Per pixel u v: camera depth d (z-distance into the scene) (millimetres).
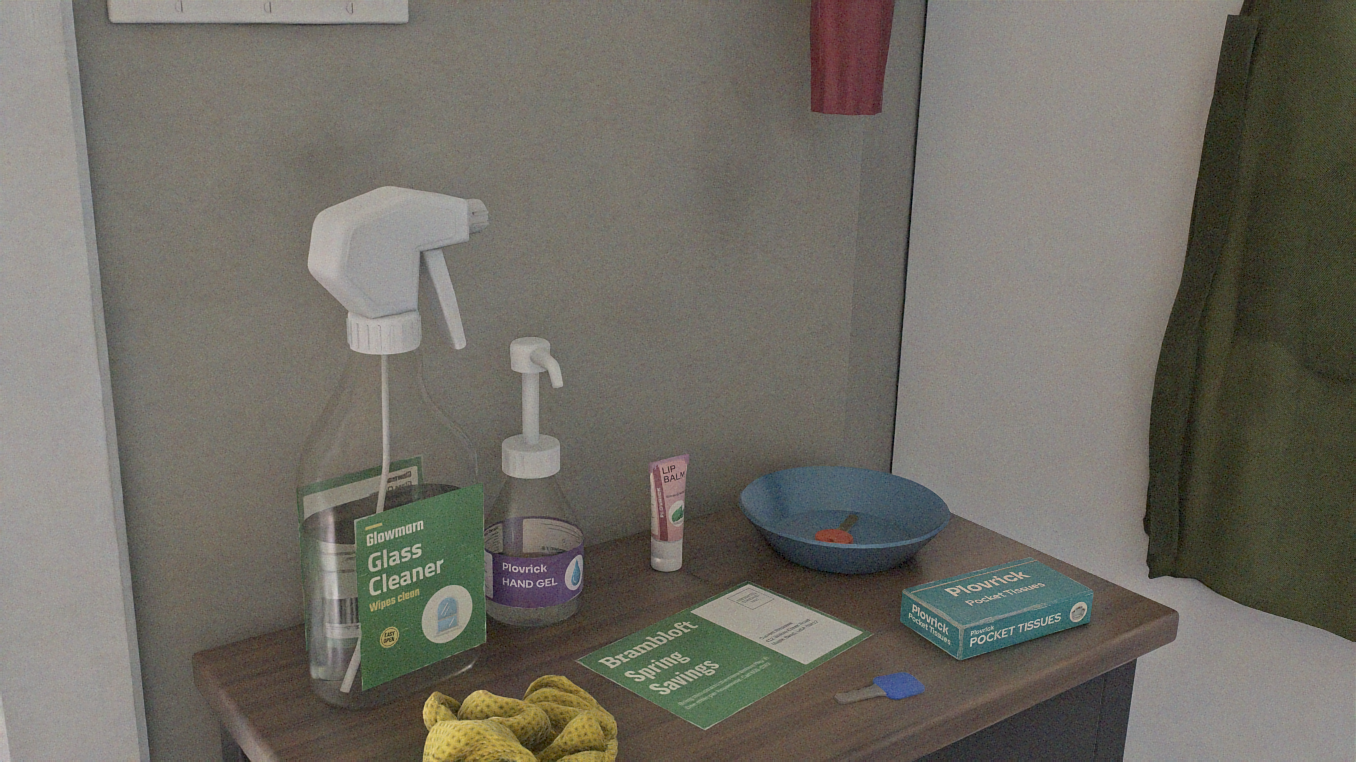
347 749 655
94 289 671
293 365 763
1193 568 1106
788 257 975
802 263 985
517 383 859
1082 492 1163
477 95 791
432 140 781
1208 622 1148
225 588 772
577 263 864
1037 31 1080
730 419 980
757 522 864
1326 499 1051
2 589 684
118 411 709
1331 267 982
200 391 734
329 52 730
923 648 770
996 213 1131
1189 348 1059
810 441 1037
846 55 862
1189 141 1055
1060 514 1176
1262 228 999
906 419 1211
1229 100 999
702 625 788
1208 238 1031
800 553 854
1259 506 1049
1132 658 804
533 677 727
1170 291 1090
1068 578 815
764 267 963
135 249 694
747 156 928
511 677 726
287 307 752
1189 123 1052
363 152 757
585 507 918
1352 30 938
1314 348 1004
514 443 773
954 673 743
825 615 805
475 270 819
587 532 924
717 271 937
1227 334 1045
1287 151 974
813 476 961
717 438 977
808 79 944
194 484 745
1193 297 1047
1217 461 1071
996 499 1196
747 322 966
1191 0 1029
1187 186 1065
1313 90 959
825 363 1026
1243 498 1052
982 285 1151
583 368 888
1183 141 1057
